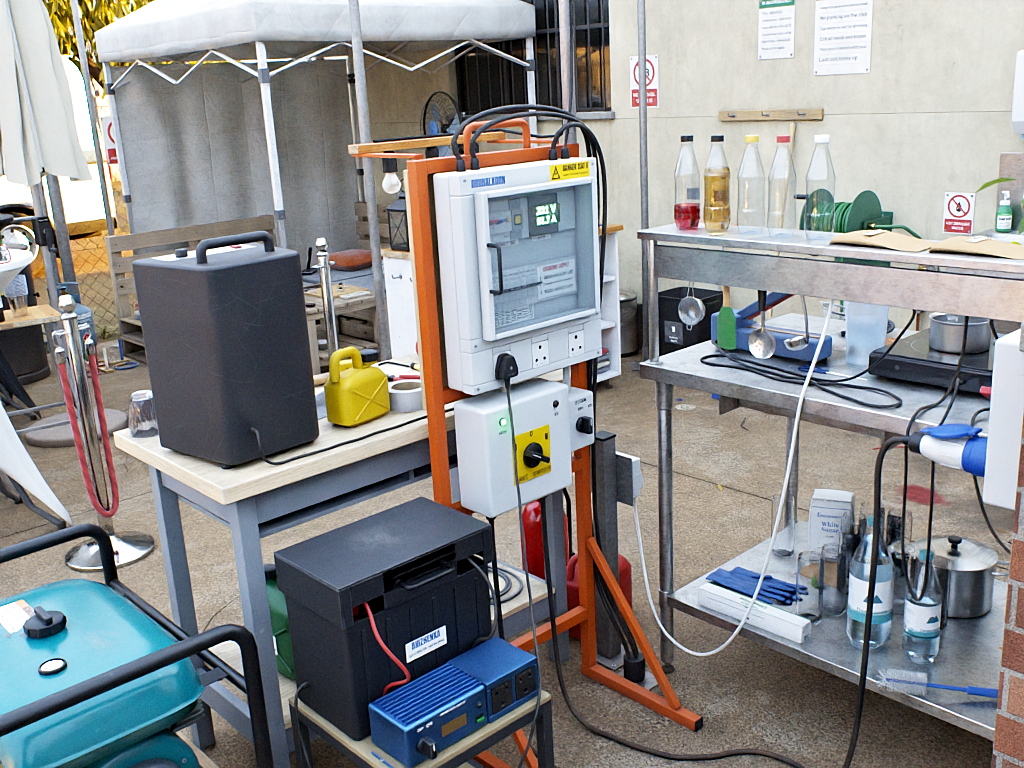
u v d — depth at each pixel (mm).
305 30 5251
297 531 3931
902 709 2645
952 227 4725
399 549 1996
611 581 2716
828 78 5012
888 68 4781
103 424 3724
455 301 2228
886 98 4821
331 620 1898
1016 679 1778
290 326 2166
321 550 2011
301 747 2127
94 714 1748
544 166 2283
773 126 5296
